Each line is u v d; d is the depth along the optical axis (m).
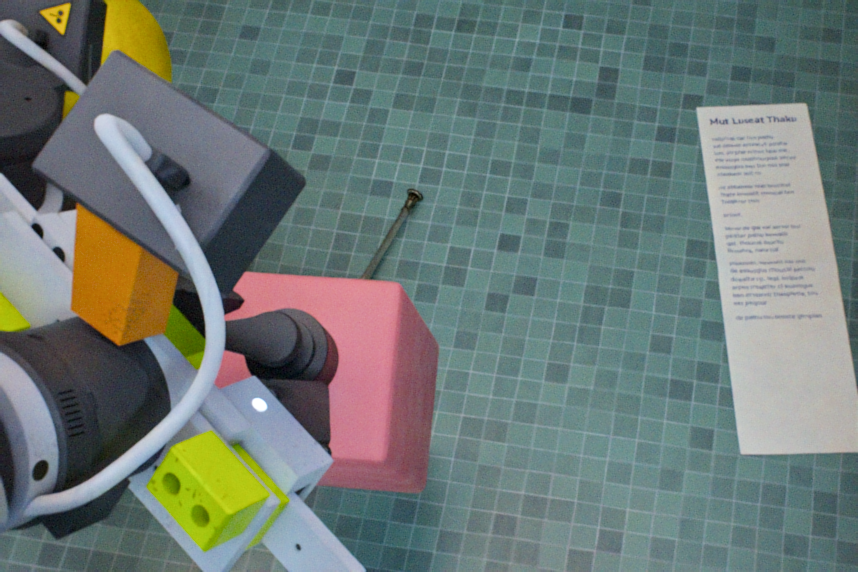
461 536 0.789
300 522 0.493
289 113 0.938
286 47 0.966
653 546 0.784
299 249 0.885
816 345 0.844
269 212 0.452
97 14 0.705
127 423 0.466
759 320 0.853
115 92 0.450
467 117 0.934
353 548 0.787
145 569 0.783
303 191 0.907
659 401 0.828
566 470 0.808
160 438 0.437
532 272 0.873
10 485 0.427
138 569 0.783
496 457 0.812
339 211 0.898
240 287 0.622
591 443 0.816
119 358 0.470
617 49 0.960
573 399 0.830
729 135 0.922
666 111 0.933
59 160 0.449
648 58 0.955
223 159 0.436
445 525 0.792
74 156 0.448
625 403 0.828
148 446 0.437
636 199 0.899
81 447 0.446
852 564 0.777
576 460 0.810
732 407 0.825
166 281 0.463
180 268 0.431
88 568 0.784
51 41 0.692
